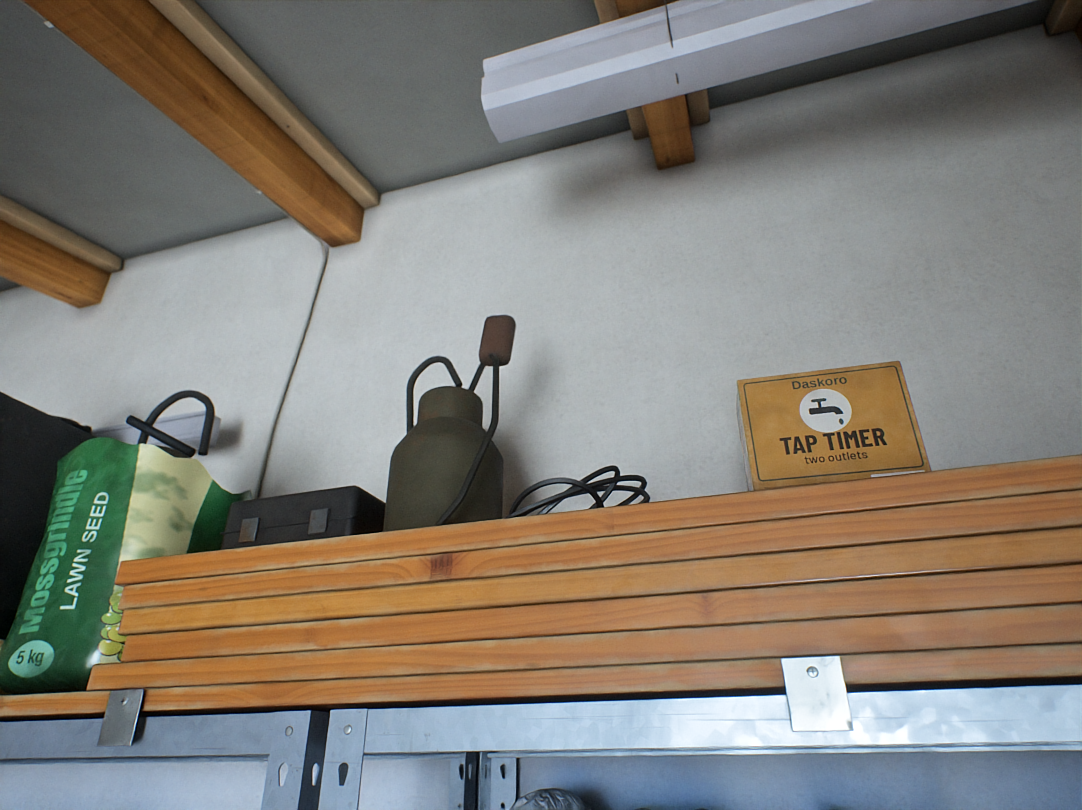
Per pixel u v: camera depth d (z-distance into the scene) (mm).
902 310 1030
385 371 1287
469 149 1391
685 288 1165
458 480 805
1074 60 1130
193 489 886
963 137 1130
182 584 712
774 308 1097
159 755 637
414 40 1121
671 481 1022
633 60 909
